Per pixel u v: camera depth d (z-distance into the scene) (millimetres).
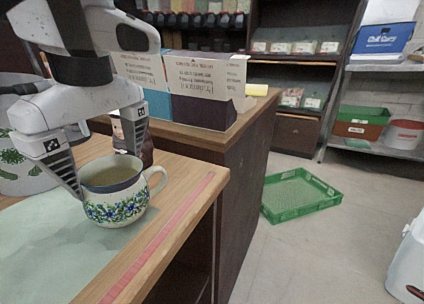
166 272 740
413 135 1940
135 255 333
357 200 1764
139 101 357
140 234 365
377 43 1874
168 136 622
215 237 664
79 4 204
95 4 220
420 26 1971
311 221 1555
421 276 1051
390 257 1357
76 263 325
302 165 2188
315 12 2167
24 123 233
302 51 2032
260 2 2230
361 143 2065
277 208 1642
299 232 1469
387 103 2245
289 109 2091
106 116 700
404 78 2127
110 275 309
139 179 355
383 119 2034
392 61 1695
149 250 338
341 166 2186
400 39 1824
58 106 246
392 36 1831
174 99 623
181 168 536
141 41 242
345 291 1175
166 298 676
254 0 2079
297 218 1574
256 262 1276
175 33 2647
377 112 2252
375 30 1852
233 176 691
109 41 233
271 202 1703
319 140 2641
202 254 701
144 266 318
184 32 2710
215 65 518
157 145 662
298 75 2429
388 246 1419
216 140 561
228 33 2504
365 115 2071
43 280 308
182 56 543
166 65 572
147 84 647
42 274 314
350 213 1639
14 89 226
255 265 1260
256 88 986
